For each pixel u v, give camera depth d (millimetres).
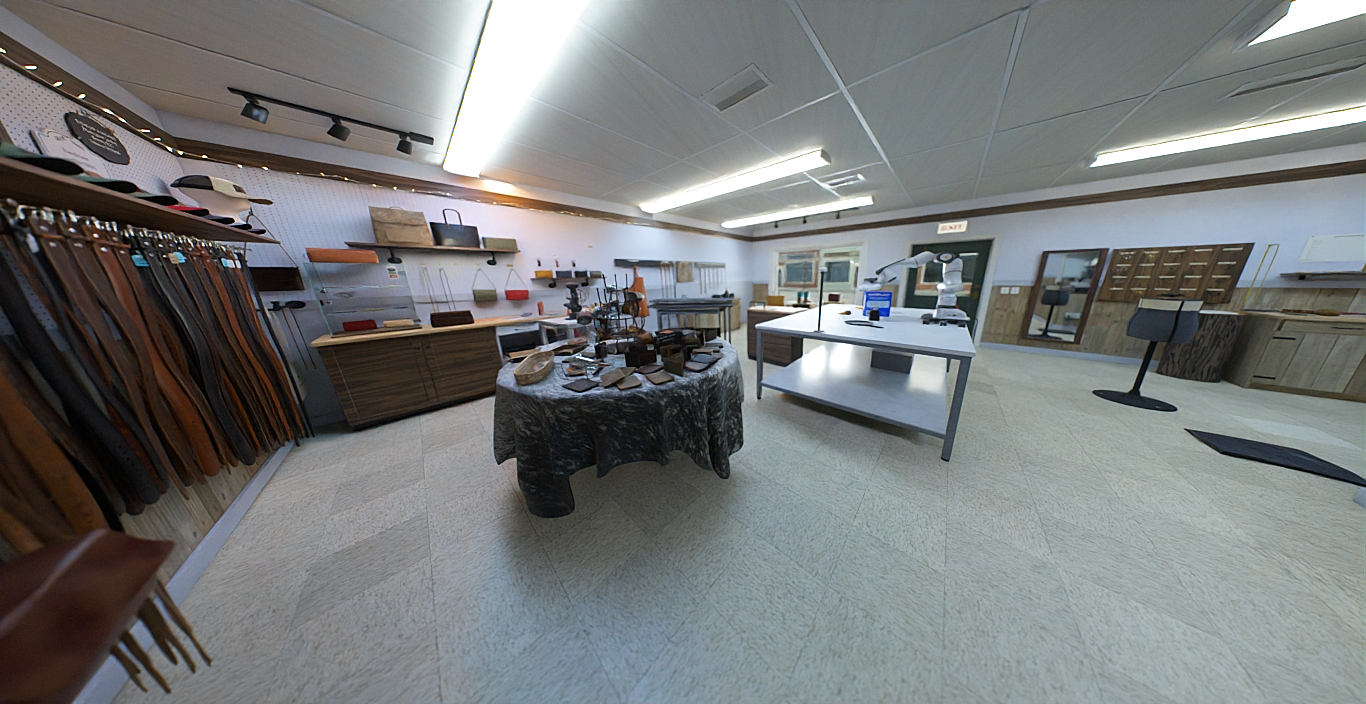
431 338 2108
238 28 1017
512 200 2669
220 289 1190
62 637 395
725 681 711
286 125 1650
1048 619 827
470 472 1499
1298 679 698
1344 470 1381
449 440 1801
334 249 1829
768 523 1162
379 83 1312
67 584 425
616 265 3567
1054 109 1617
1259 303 2496
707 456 1188
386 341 1934
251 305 1405
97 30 1016
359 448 1731
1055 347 3363
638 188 2930
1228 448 1554
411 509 1263
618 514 1218
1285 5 976
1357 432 1725
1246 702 663
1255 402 2128
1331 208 2230
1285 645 761
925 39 1115
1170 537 1072
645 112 1580
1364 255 2184
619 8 965
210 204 1432
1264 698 669
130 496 766
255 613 875
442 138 1830
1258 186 2399
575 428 1027
